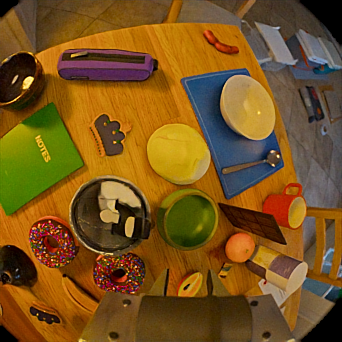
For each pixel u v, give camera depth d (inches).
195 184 16.08
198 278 15.00
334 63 49.68
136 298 4.62
